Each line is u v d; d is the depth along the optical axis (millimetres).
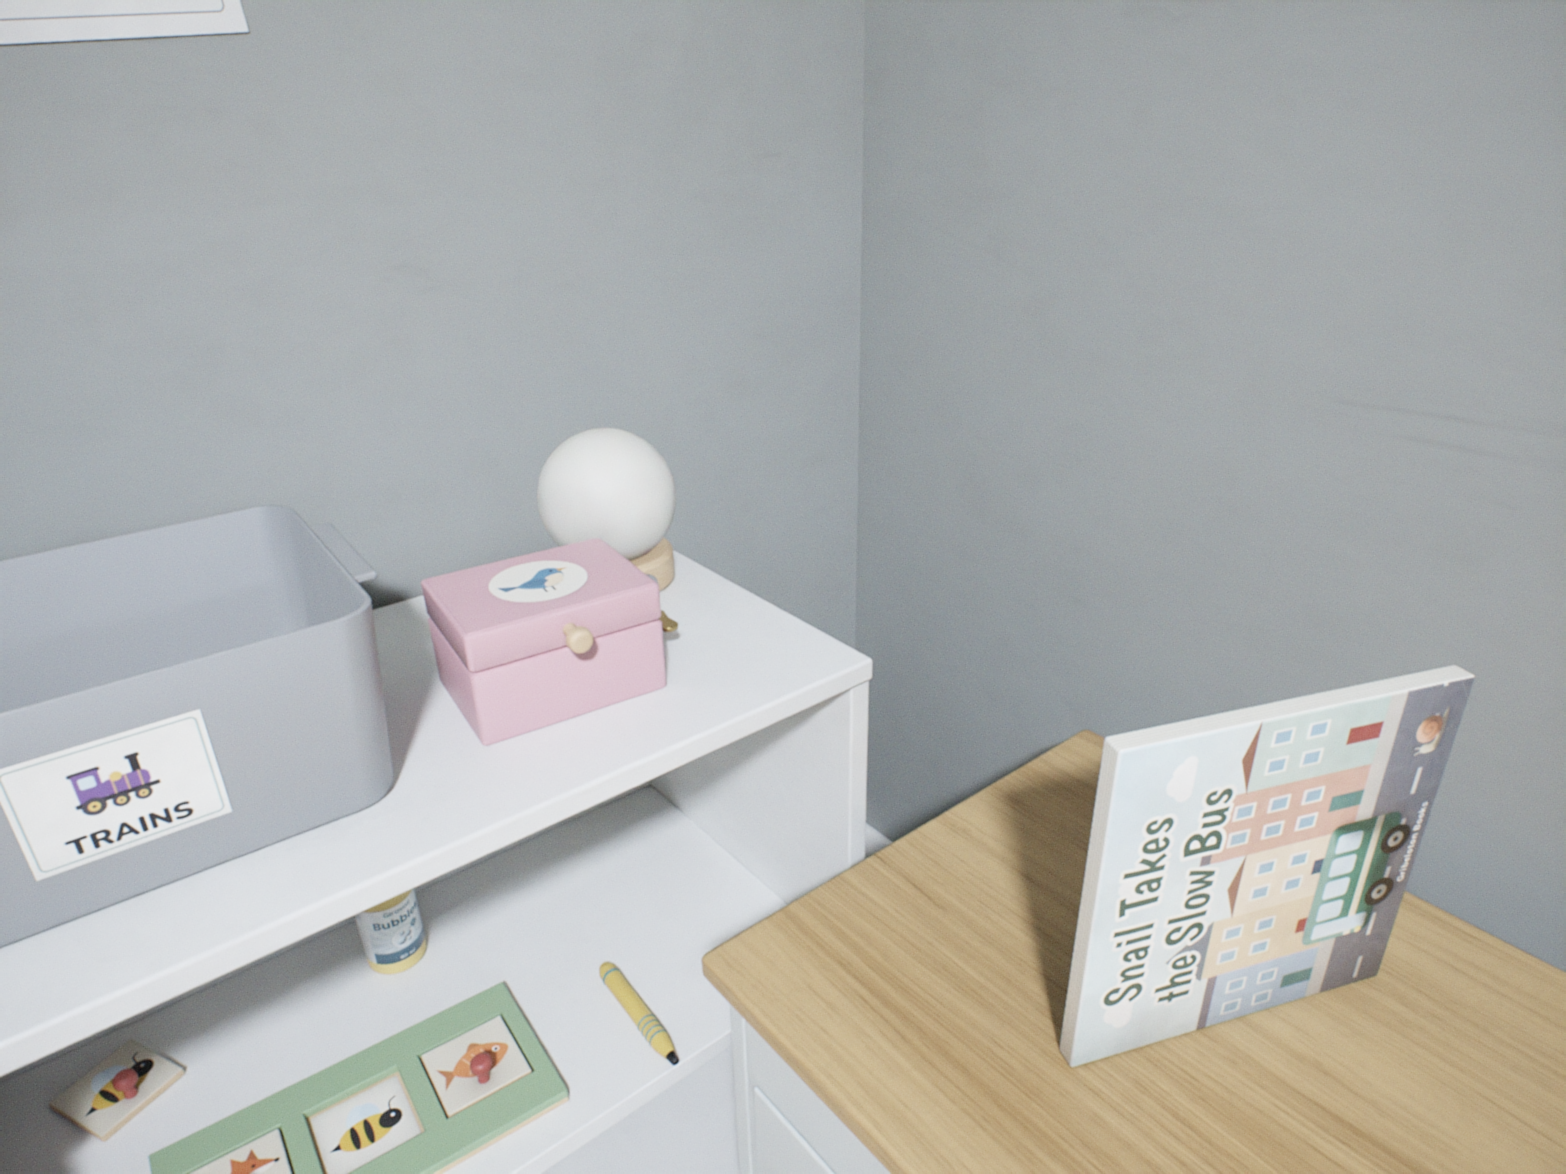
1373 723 526
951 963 647
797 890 876
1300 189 690
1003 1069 576
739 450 1023
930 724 1170
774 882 905
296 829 551
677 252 902
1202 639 852
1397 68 626
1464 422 653
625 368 908
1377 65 634
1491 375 634
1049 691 1008
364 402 774
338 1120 705
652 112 843
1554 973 632
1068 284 855
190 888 520
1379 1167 519
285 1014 795
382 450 795
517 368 843
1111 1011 563
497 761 617
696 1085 1039
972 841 754
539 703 640
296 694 519
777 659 725
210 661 486
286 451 750
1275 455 757
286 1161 671
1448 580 688
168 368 685
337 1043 769
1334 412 715
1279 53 676
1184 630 864
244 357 712
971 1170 522
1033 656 1011
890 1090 565
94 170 625
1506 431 636
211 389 705
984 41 851
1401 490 695
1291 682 800
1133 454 853
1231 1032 596
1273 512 771
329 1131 697
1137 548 877
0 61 582
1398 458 690
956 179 916
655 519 789
